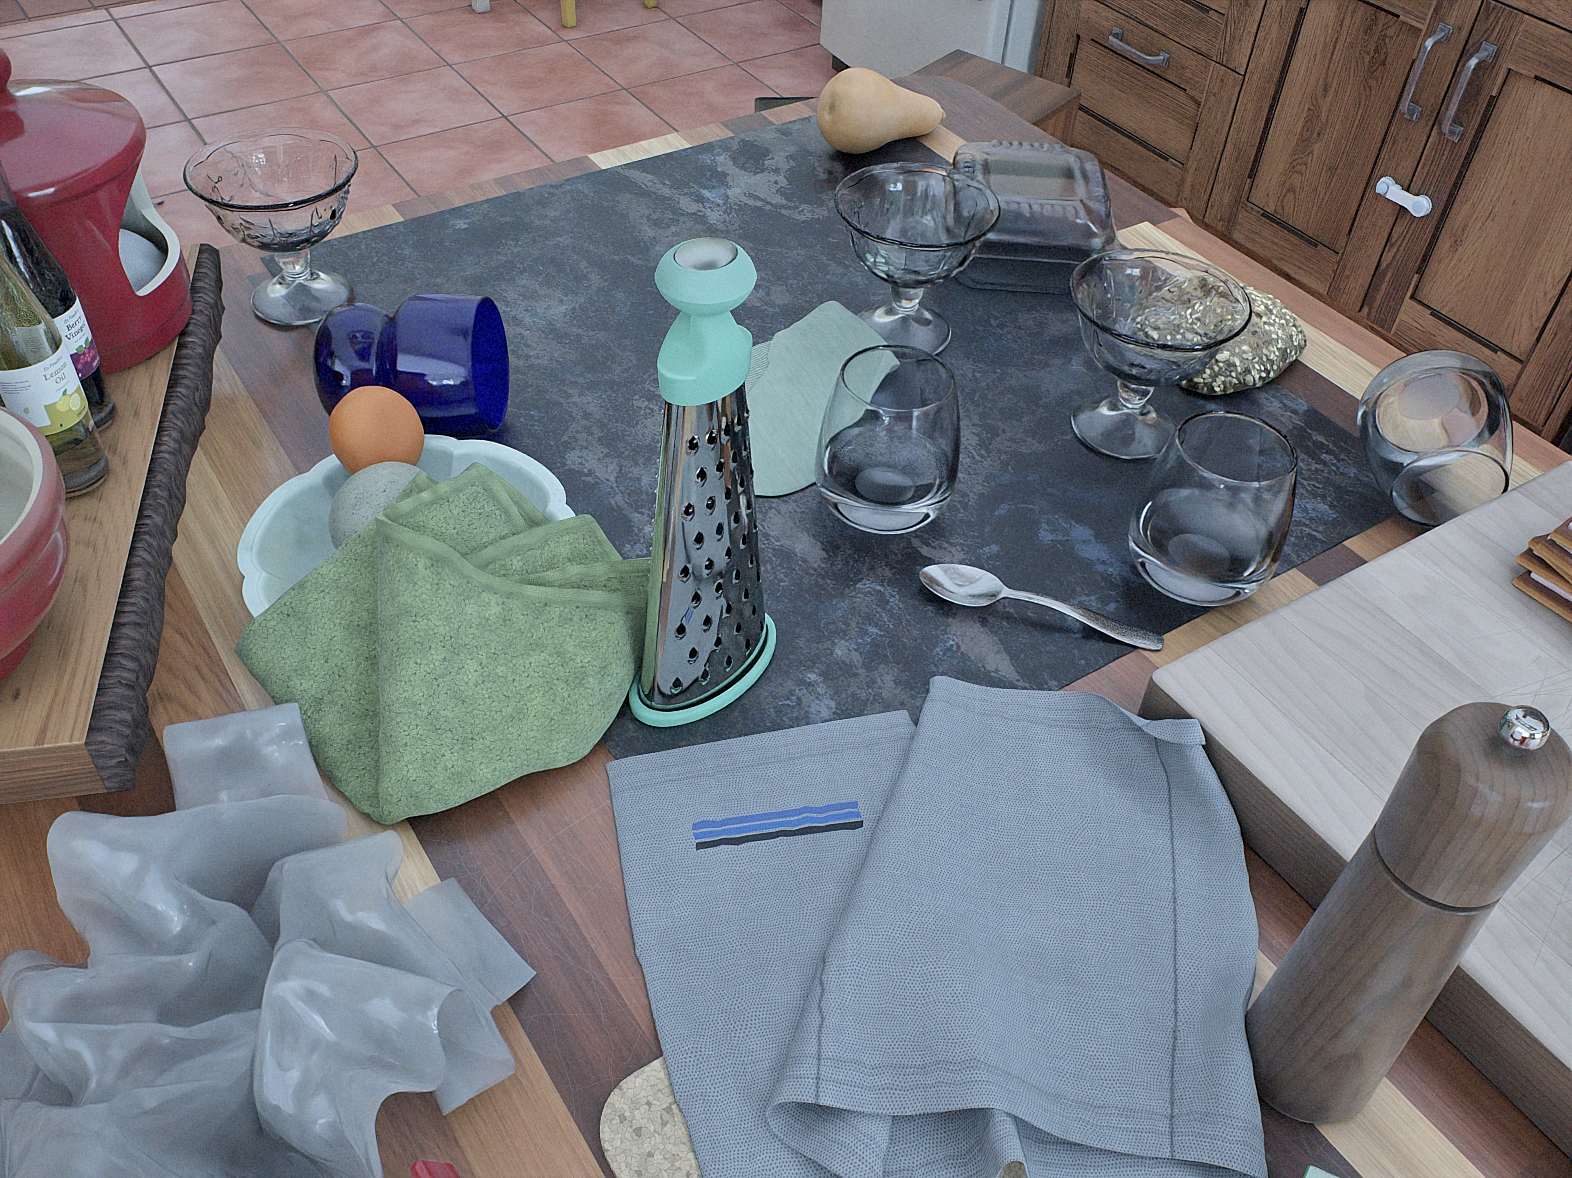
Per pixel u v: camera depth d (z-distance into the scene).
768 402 0.873
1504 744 0.419
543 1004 0.574
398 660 0.628
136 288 0.755
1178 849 0.642
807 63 3.413
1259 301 0.922
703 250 0.537
